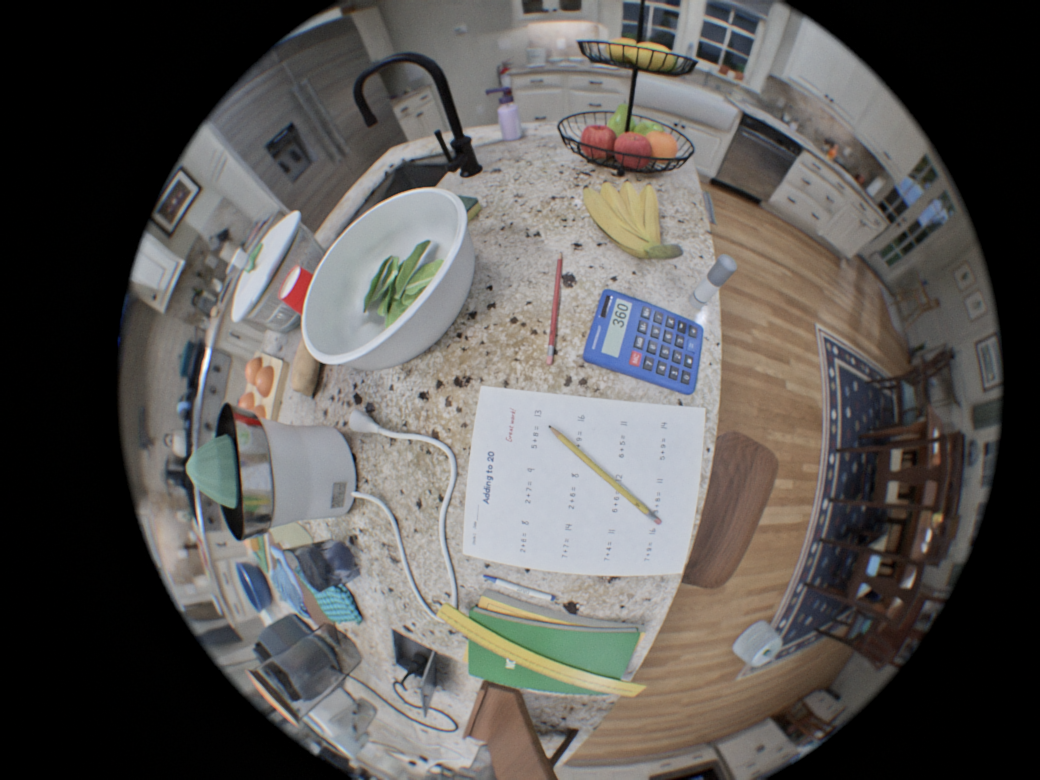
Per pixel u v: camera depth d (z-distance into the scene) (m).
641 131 0.337
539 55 0.823
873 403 1.089
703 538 0.486
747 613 0.862
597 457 0.274
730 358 1.239
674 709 0.641
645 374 0.279
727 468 0.520
